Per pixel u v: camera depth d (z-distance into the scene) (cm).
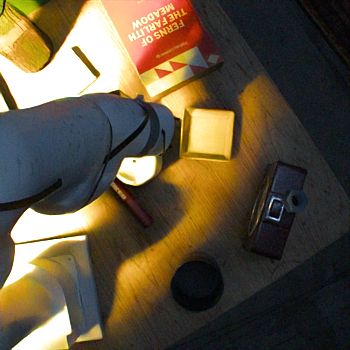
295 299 153.1
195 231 74.7
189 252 74.5
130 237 75.0
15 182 29.7
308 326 152.3
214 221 74.6
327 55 158.1
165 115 59.9
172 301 74.1
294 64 158.4
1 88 77.7
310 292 153.1
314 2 159.2
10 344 49.5
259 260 73.9
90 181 44.2
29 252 74.1
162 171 75.5
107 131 44.1
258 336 152.8
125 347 73.9
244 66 76.1
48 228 75.7
